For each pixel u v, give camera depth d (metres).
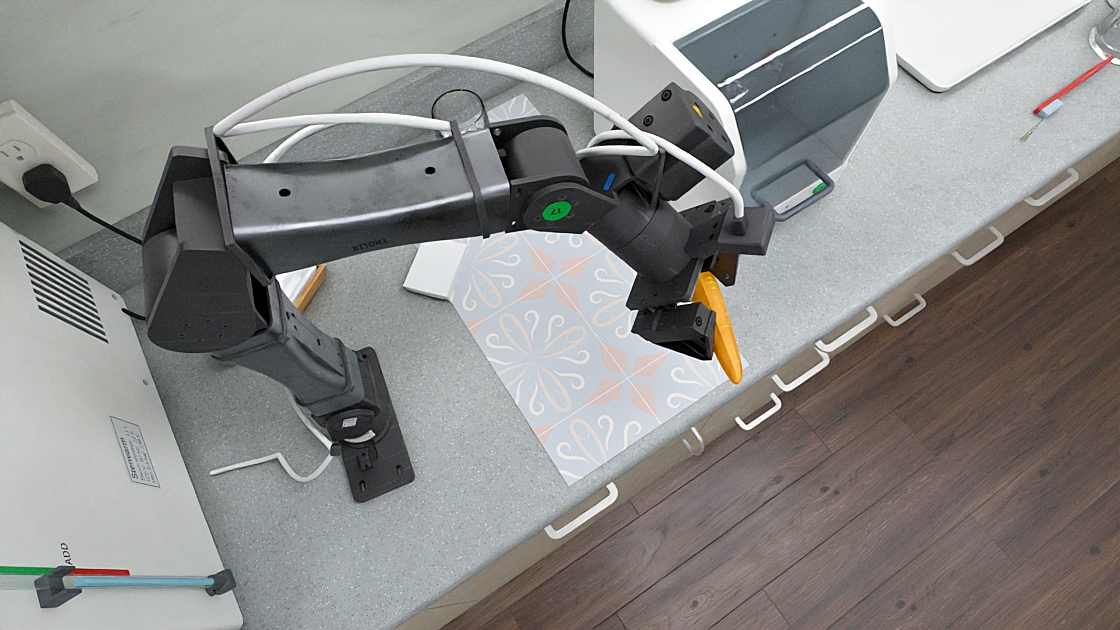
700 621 1.454
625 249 0.495
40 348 0.589
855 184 0.868
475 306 0.819
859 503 1.542
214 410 0.781
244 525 0.721
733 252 0.465
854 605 1.450
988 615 1.426
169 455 0.702
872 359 1.692
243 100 0.755
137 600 0.517
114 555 0.522
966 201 0.847
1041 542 1.483
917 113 0.913
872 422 1.622
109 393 0.658
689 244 0.496
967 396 1.637
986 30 0.967
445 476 0.732
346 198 0.376
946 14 0.985
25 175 0.642
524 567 1.343
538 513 0.710
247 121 0.781
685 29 0.650
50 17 0.575
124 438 0.636
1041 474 1.546
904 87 0.934
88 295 0.735
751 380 0.764
